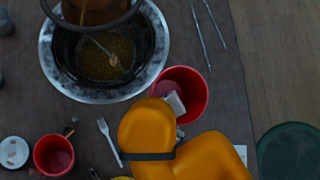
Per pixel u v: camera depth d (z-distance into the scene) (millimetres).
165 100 671
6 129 1156
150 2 1310
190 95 836
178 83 857
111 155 1141
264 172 1406
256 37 2094
